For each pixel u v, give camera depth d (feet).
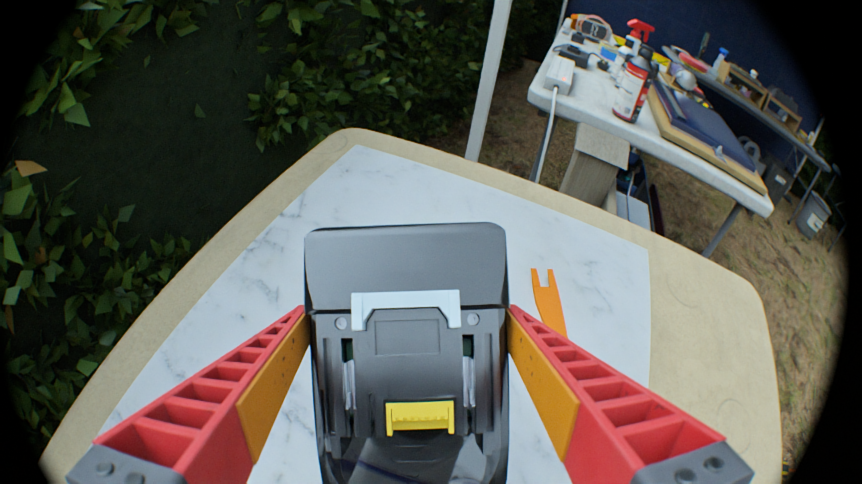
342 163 1.656
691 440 0.196
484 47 6.372
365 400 0.406
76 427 0.705
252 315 1.087
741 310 1.314
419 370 0.411
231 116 2.104
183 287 1.119
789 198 8.336
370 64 3.487
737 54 6.961
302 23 2.189
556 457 0.882
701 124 2.626
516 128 7.411
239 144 2.292
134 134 1.452
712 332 1.214
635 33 3.069
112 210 1.481
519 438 0.918
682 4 6.976
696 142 2.414
